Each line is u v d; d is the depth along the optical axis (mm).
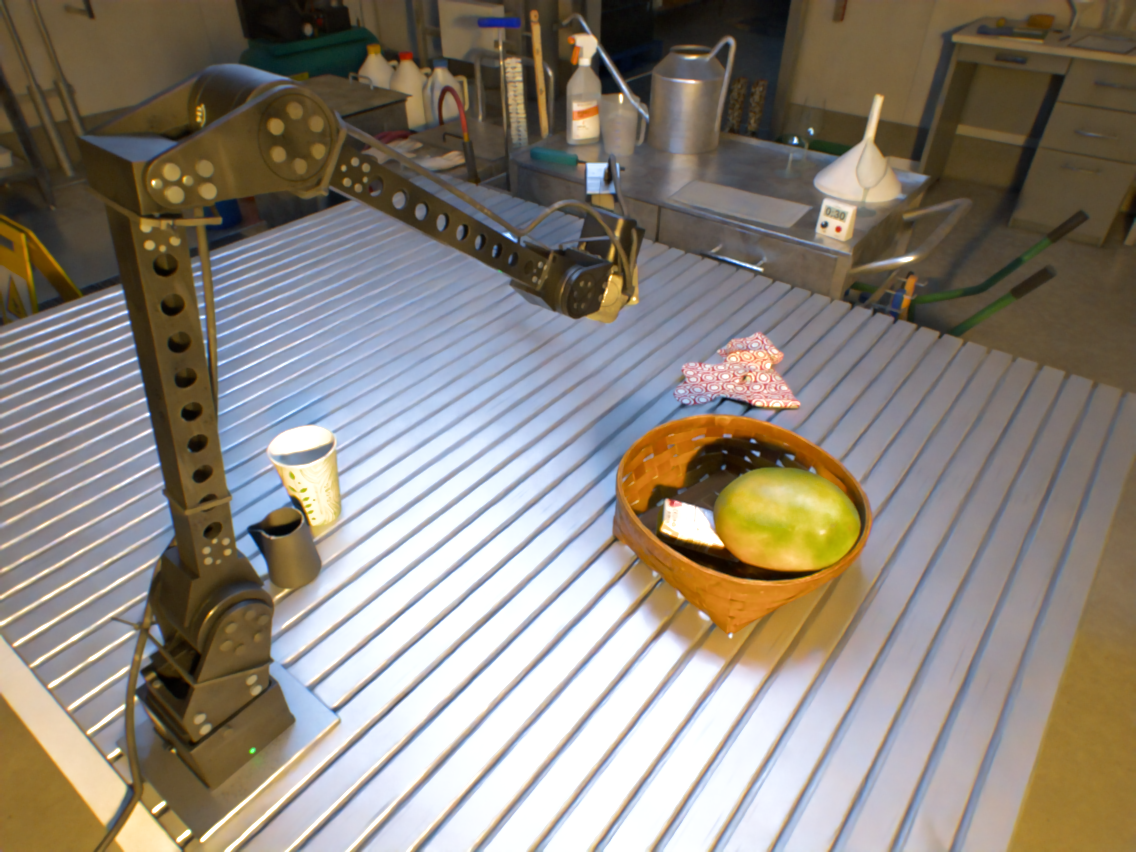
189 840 667
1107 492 1018
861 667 799
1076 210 3648
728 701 765
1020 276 3438
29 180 4183
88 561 902
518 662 798
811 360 1267
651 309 1402
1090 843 1502
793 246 1620
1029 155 4140
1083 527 966
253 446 1073
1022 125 4026
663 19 8115
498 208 1765
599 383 1207
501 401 1165
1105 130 3432
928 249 1548
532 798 686
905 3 4146
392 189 597
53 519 957
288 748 711
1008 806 687
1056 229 2453
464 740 742
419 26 3556
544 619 842
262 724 695
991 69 3986
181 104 499
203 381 537
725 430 1005
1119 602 1974
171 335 505
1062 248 3676
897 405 1169
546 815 675
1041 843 1500
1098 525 969
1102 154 3481
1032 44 3414
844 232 1582
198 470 599
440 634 825
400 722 743
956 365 1259
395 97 2962
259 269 1505
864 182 1767
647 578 891
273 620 838
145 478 1018
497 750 722
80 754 718
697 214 1719
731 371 1223
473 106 3592
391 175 591
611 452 1072
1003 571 906
